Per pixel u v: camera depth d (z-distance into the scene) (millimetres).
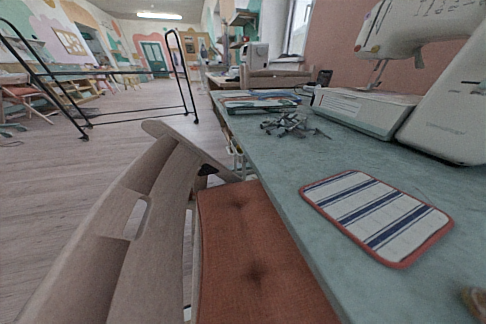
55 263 121
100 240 149
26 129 1979
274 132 343
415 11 246
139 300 137
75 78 3275
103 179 1172
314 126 378
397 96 319
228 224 319
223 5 2935
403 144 294
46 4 3510
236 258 262
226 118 430
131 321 123
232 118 430
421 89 570
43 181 1148
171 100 3745
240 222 323
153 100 3732
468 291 103
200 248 354
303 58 1125
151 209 218
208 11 4692
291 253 269
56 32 3603
